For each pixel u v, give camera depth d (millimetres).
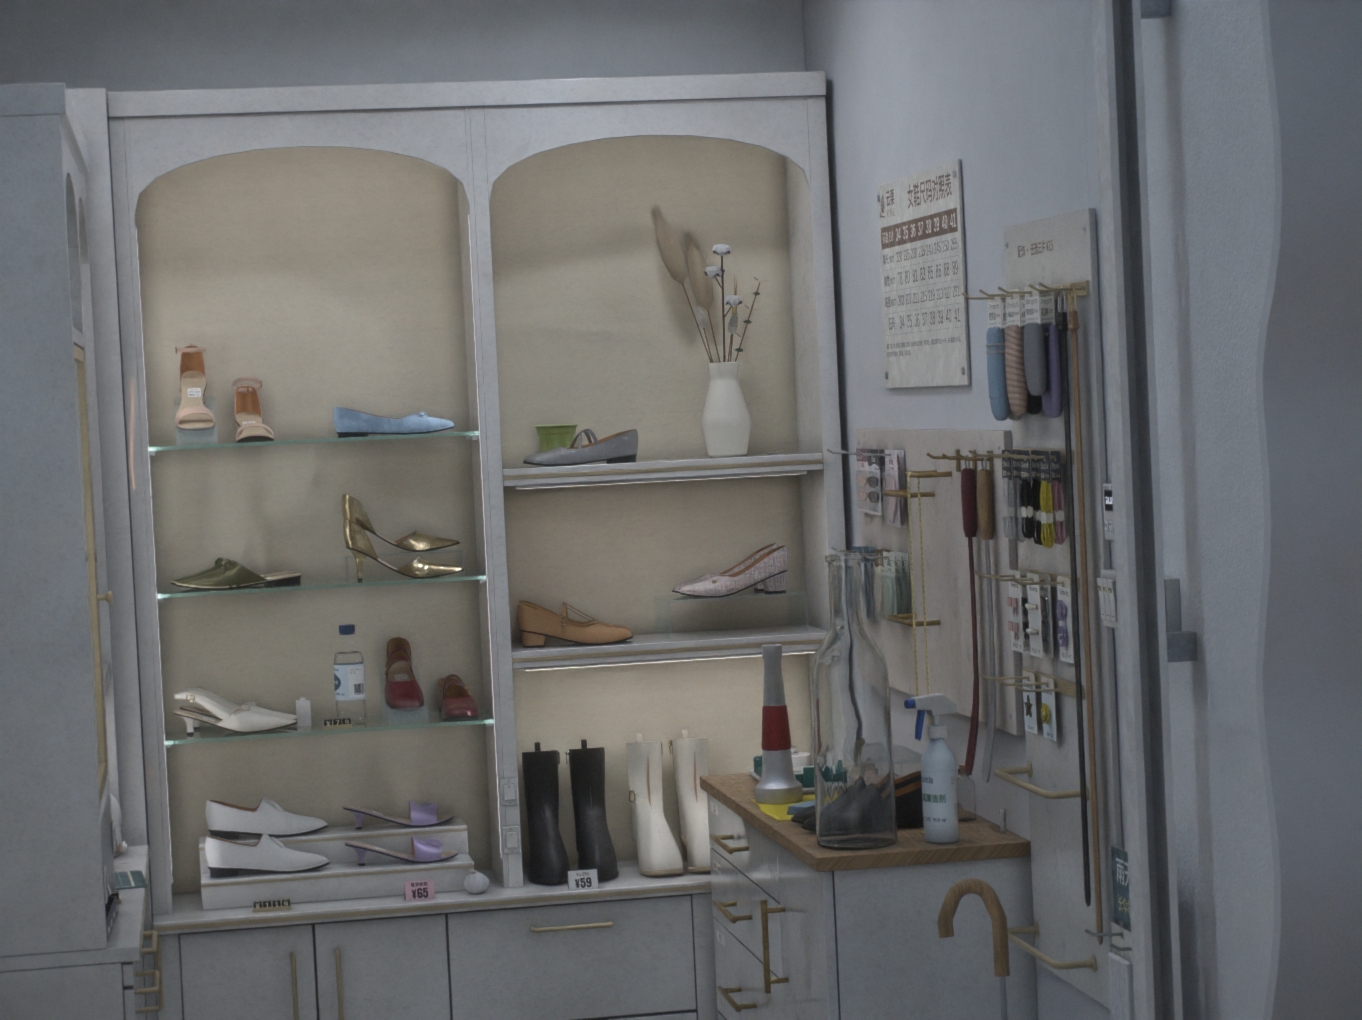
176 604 6248
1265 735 3874
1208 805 4121
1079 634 4632
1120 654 4133
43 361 4705
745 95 6151
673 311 6408
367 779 6328
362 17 6290
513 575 6367
